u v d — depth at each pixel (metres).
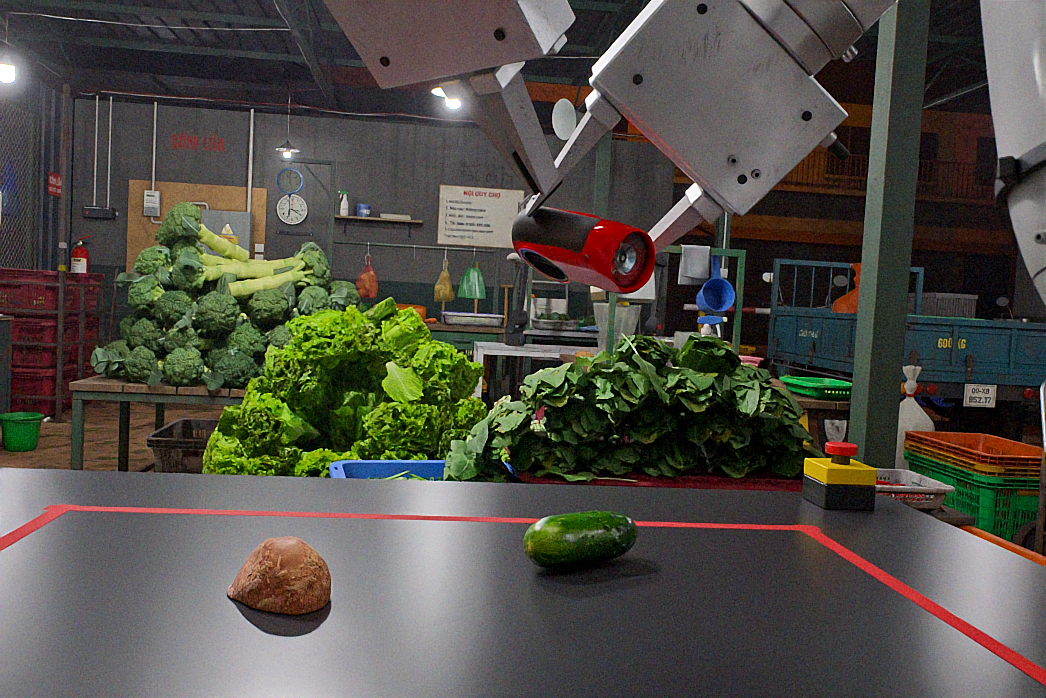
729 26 0.517
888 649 0.652
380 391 2.620
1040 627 0.718
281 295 3.488
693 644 0.642
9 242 7.366
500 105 0.501
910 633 0.688
